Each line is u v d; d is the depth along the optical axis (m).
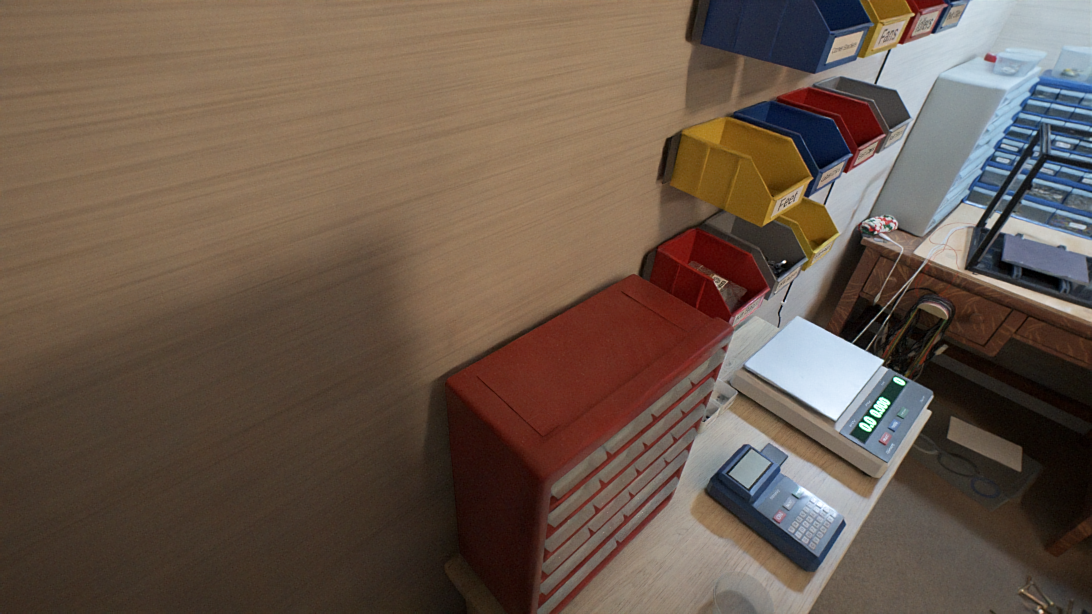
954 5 0.730
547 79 0.486
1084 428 1.975
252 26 0.308
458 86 0.424
